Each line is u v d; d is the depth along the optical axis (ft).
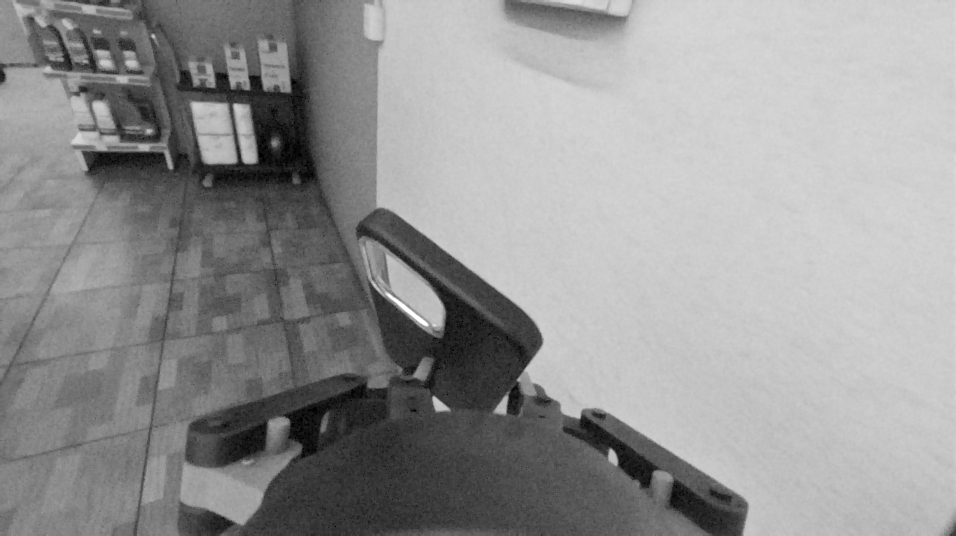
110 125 8.828
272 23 10.187
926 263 1.011
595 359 2.129
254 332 5.998
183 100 10.240
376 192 5.573
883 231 1.072
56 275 6.346
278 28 10.293
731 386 1.498
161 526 3.818
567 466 0.167
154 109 9.433
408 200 4.429
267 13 10.041
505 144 2.600
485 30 2.623
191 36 9.659
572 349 2.286
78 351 5.258
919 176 1.001
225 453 0.308
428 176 3.825
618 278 1.911
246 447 0.324
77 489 3.962
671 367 1.718
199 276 6.842
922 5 0.958
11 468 4.023
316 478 0.164
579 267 2.141
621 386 1.990
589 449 0.200
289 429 0.364
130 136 9.092
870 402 1.146
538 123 2.277
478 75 2.776
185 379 5.162
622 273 1.886
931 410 1.039
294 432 0.370
